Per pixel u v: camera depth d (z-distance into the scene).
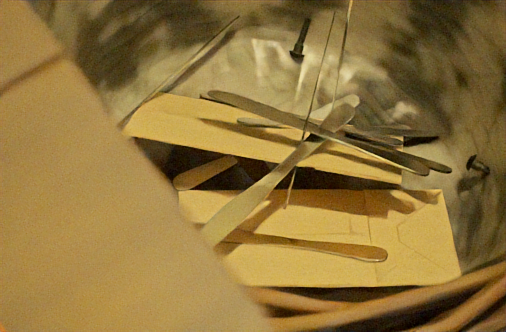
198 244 0.272
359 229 1.071
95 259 0.268
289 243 1.048
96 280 0.266
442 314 0.713
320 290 1.072
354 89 1.182
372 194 1.109
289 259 1.035
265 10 1.175
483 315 0.707
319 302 0.686
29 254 0.267
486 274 0.706
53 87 0.289
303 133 1.034
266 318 0.265
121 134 0.284
